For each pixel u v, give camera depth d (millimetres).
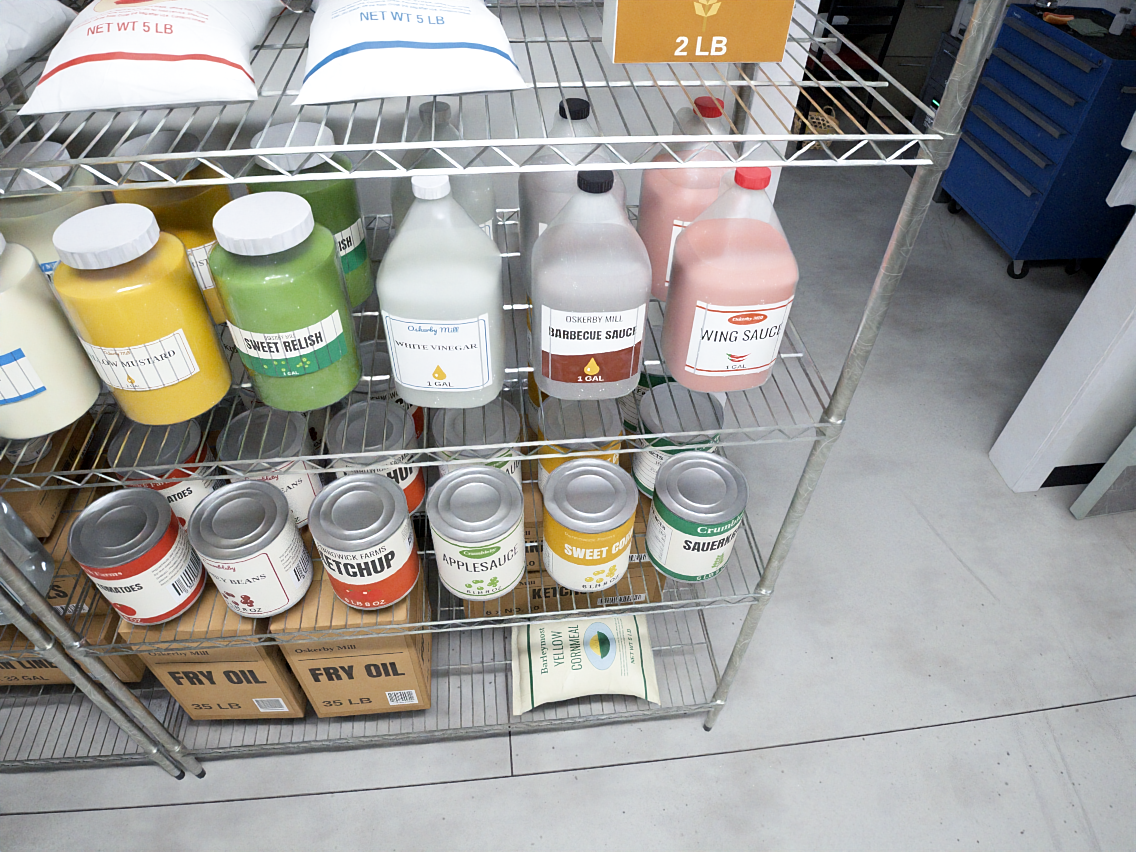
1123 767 1664
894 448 2406
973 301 3030
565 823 1571
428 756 1666
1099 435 2140
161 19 685
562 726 1725
